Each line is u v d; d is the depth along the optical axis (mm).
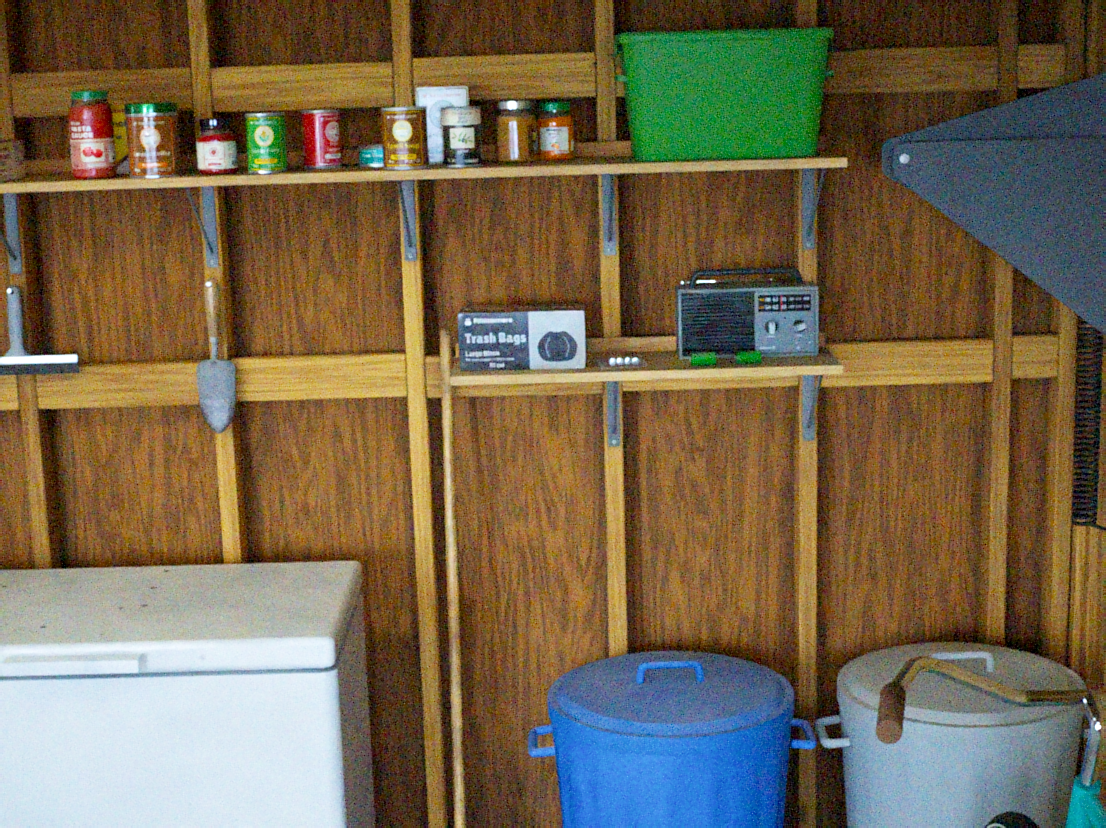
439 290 3662
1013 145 3168
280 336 3679
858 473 3745
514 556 3776
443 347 3577
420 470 3645
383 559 3776
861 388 3709
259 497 3747
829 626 3812
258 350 3685
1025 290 3670
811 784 3789
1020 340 3601
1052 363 3611
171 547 3768
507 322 3395
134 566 3776
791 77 3239
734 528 3767
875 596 3800
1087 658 3603
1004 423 3634
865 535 3772
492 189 3622
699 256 3652
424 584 3694
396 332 3679
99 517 3754
